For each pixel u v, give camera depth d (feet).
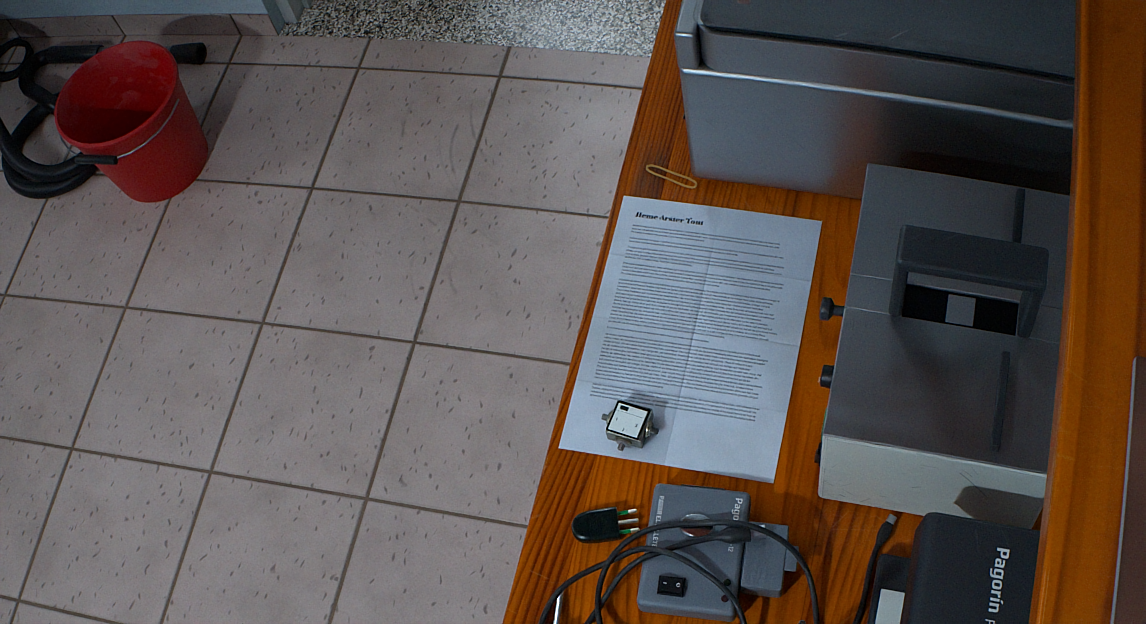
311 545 7.113
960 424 3.404
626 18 7.925
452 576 6.907
